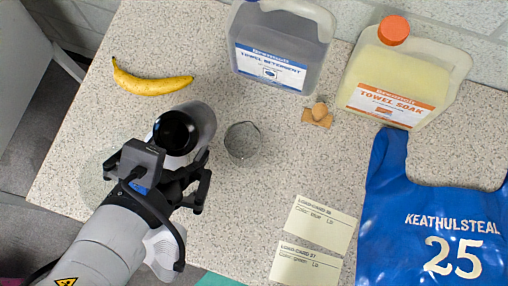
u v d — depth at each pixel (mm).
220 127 937
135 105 952
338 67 966
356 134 929
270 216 891
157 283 1687
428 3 775
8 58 1112
